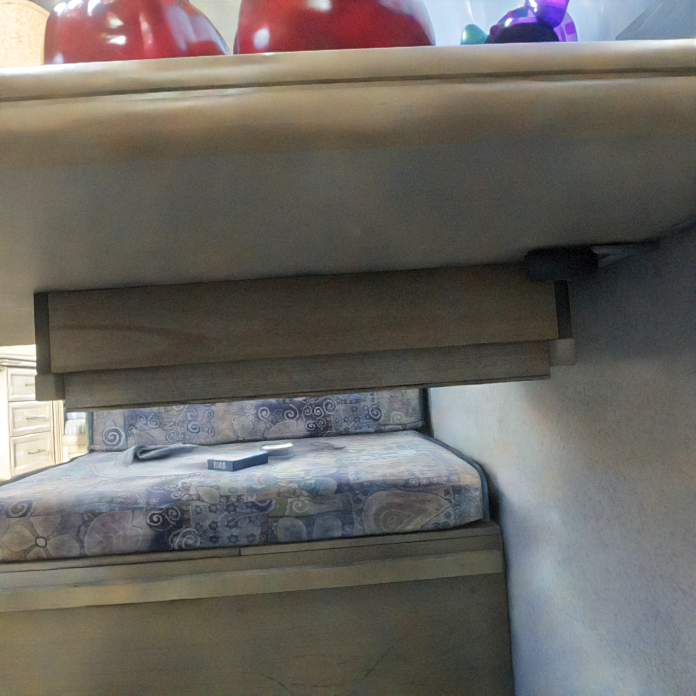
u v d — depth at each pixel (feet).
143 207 0.909
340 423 4.845
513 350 1.629
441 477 3.042
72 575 2.895
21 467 8.366
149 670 2.880
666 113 0.701
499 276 1.598
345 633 2.933
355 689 2.916
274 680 2.903
